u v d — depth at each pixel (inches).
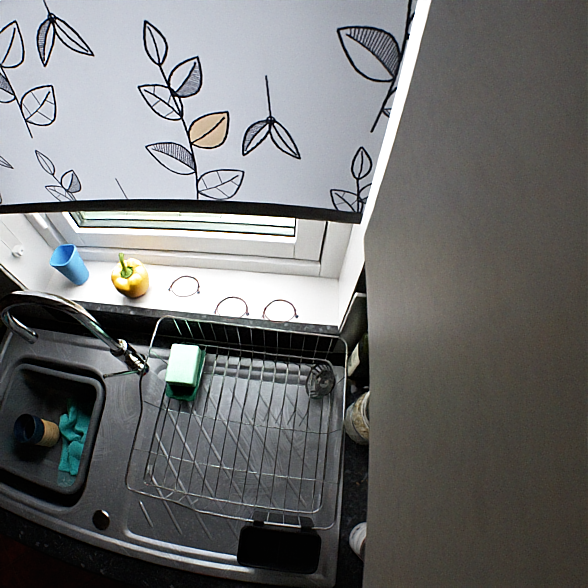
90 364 28.59
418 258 5.06
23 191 15.91
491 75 2.67
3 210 17.27
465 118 3.37
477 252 3.20
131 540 20.73
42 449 29.27
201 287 28.29
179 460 24.65
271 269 28.64
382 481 5.45
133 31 8.73
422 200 4.95
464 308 3.43
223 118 12.02
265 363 28.73
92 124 12.22
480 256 3.13
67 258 27.38
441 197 4.20
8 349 29.03
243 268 28.93
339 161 13.31
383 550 4.60
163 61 9.84
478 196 3.18
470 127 3.27
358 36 8.56
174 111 11.78
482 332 2.99
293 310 27.13
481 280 3.09
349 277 22.63
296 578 19.50
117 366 28.59
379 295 7.44
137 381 27.90
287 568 16.63
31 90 10.36
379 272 7.60
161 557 20.01
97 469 23.57
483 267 3.06
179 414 26.71
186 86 10.78
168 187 15.66
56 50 8.99
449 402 3.51
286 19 8.37
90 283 28.55
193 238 26.48
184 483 23.67
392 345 6.09
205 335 28.94
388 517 4.76
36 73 9.70
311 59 9.53
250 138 12.80
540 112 2.01
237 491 23.40
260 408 27.13
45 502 22.56
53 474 25.51
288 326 26.32
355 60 9.33
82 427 30.17
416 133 5.20
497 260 2.80
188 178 15.05
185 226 26.76
